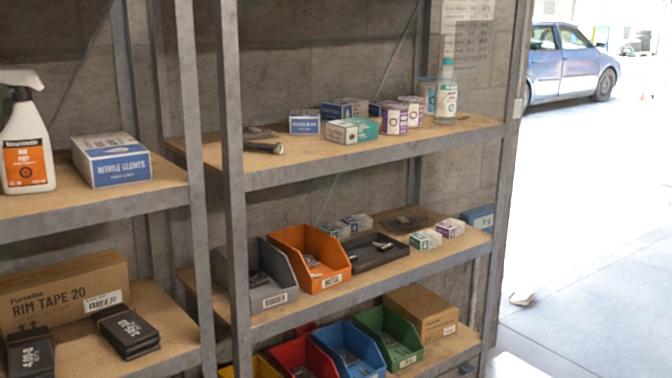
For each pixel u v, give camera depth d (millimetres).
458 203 2467
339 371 1819
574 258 3972
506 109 1847
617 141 7219
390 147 1542
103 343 1346
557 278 3685
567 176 5786
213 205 1744
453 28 2163
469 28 2216
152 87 1537
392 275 1689
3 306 1320
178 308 1499
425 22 2054
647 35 17547
